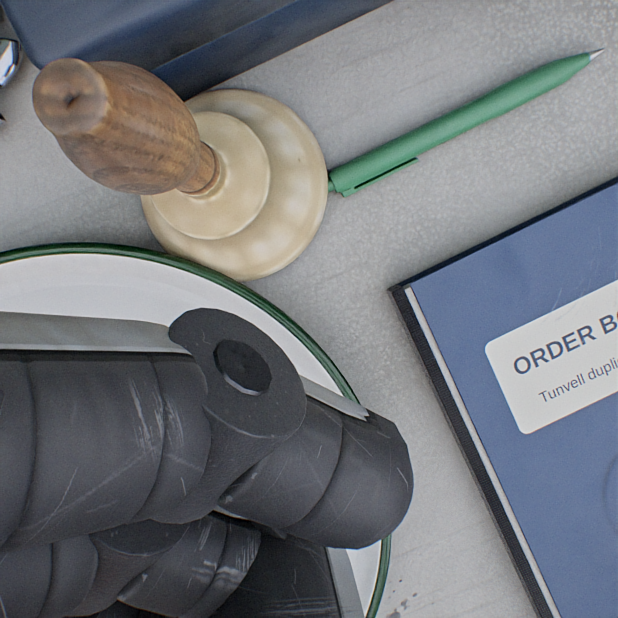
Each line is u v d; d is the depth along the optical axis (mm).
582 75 255
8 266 240
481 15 250
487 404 262
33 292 249
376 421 88
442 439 278
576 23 252
